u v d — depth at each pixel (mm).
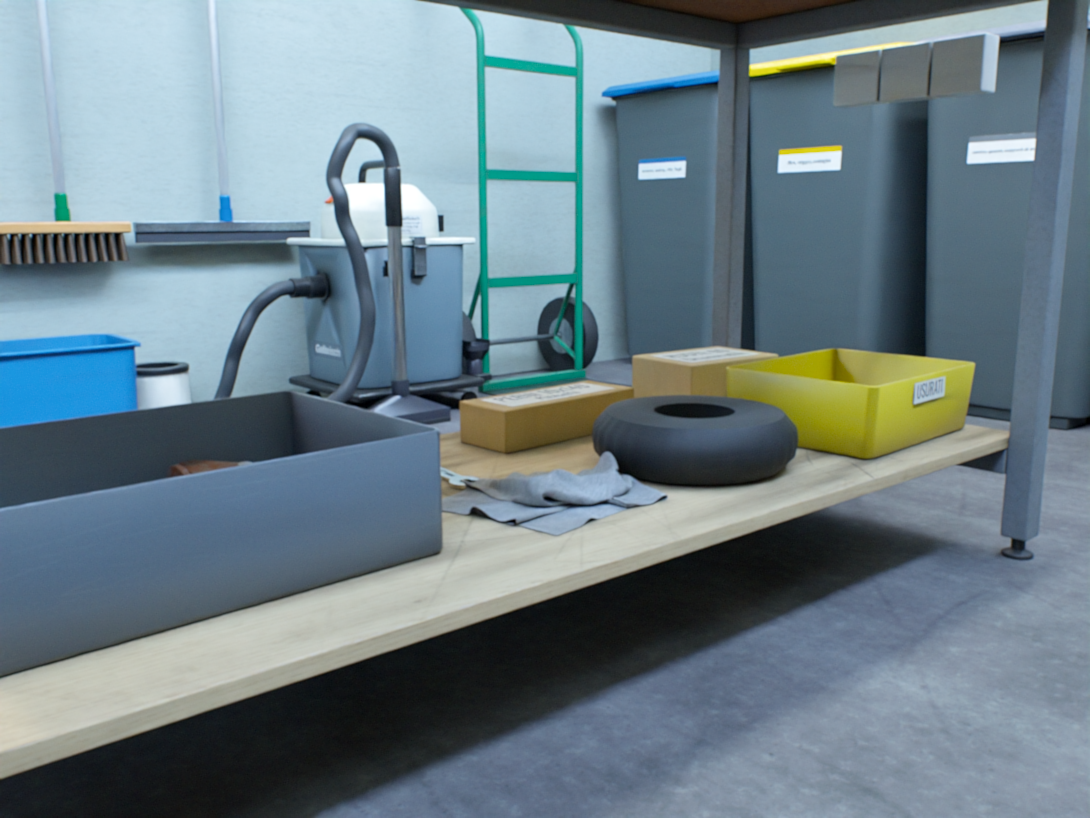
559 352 3136
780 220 2766
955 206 2371
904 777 868
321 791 851
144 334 2405
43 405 1952
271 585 802
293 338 2663
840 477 1185
